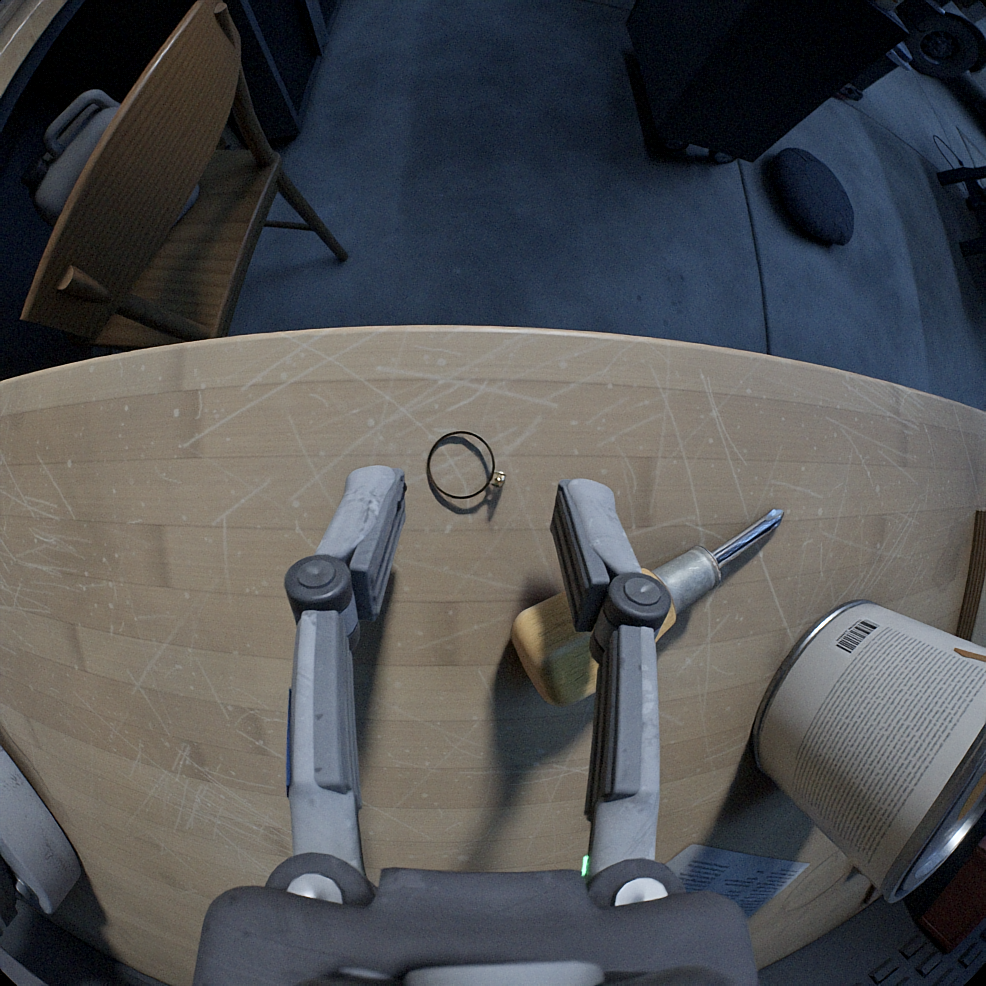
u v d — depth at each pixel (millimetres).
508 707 132
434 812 133
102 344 546
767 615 138
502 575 128
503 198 1023
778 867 159
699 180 1060
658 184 1052
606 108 1017
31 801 107
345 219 992
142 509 116
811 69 487
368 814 131
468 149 1000
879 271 1146
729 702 140
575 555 88
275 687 125
